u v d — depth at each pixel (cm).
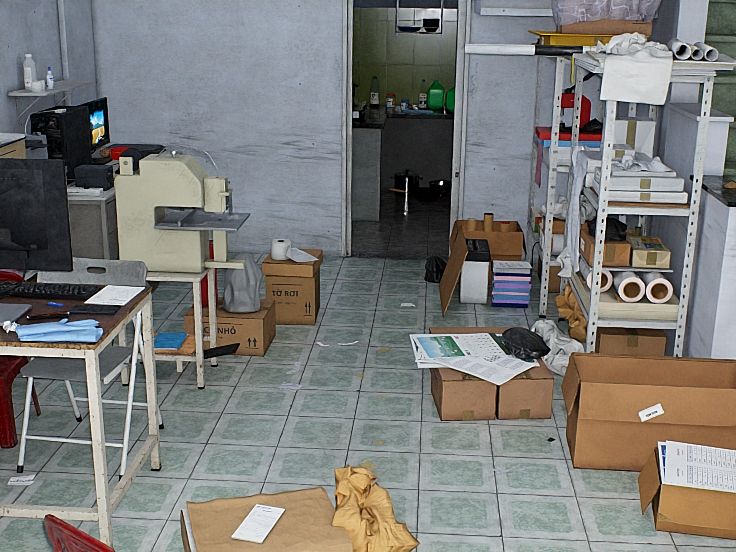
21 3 536.2
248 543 298.0
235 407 426.4
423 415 421.0
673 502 325.8
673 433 366.8
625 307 443.4
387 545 308.1
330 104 643.4
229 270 487.6
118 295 337.6
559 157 528.5
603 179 421.6
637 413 363.2
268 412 421.8
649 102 399.4
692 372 389.5
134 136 659.4
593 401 364.2
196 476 365.1
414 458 381.8
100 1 634.1
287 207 666.5
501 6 527.3
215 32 634.8
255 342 484.5
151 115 654.2
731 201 386.1
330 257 671.3
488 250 567.1
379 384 453.8
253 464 375.1
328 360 482.7
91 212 509.0
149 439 360.0
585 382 363.5
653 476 338.0
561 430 408.2
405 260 666.3
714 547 322.1
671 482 324.6
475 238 603.3
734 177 461.7
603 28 480.1
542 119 636.3
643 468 354.9
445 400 412.6
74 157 539.3
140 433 399.9
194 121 653.3
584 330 506.3
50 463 373.3
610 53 433.9
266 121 649.8
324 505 321.2
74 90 610.2
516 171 647.7
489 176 650.1
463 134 641.8
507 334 443.2
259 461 377.5
